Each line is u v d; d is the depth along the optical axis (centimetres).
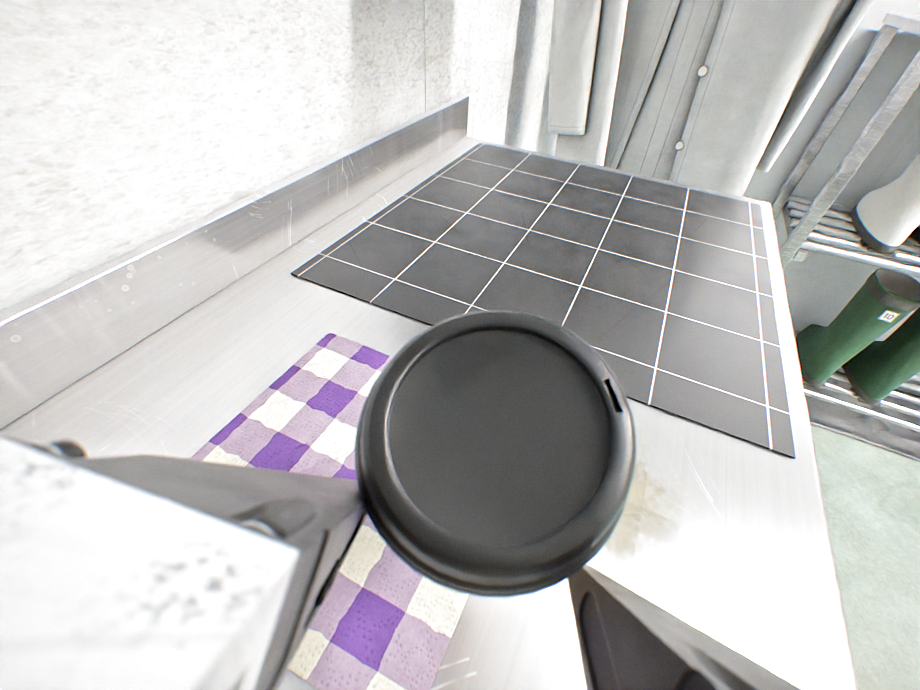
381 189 53.2
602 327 35.5
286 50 35.6
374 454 8.3
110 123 26.2
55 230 25.5
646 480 25.4
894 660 92.4
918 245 112.8
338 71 41.6
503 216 49.4
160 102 28.3
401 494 7.9
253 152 36.1
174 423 26.4
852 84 106.3
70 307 26.4
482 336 9.6
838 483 124.0
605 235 47.5
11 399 25.3
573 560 7.8
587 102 79.7
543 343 9.4
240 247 36.6
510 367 9.2
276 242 40.1
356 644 18.6
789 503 24.9
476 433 8.6
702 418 29.0
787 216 123.7
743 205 55.9
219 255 34.9
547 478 8.2
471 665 18.4
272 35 33.9
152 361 30.0
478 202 51.7
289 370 30.1
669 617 8.2
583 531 7.5
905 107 108.4
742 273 43.3
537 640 19.2
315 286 37.6
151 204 30.0
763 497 25.1
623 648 7.4
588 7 70.5
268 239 39.1
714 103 72.6
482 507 8.0
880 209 103.7
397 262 40.9
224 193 34.9
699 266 43.8
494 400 8.9
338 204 46.5
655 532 23.2
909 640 95.4
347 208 48.2
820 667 19.1
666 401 29.9
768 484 25.8
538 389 9.0
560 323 35.6
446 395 9.0
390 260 41.1
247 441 25.7
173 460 6.3
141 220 29.8
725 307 38.7
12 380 25.0
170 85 28.5
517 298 37.8
